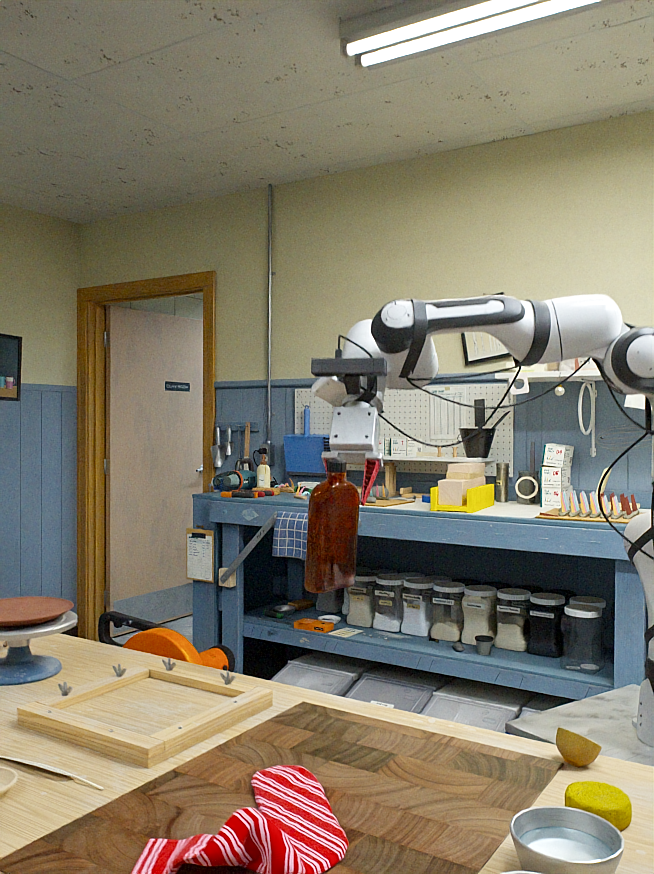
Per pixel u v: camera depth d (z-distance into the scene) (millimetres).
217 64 2592
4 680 1331
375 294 3591
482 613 2957
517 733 1399
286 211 3856
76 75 2680
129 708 1194
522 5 2129
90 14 2281
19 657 1382
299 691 1310
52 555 4531
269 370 3888
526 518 2608
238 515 3262
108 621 3016
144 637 2748
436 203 3422
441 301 1343
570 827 825
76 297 4649
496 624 3039
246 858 771
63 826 859
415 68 2613
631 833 858
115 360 4746
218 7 2238
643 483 2967
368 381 1374
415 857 802
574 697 2598
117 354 4759
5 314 4251
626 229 2997
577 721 1430
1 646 1565
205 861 746
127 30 2372
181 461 5243
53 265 4508
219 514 3317
